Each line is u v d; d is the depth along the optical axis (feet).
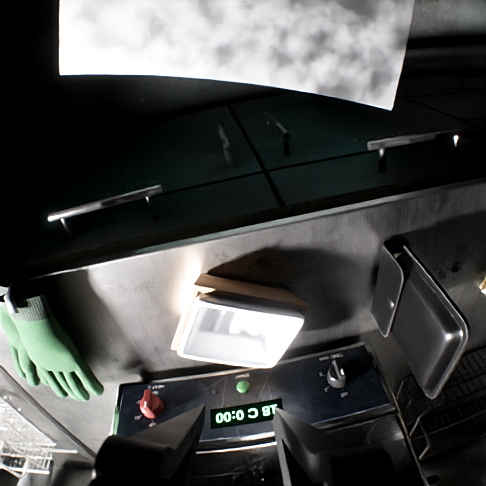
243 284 1.088
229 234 1.040
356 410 1.015
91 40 1.188
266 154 1.757
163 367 1.404
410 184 1.029
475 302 1.243
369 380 1.096
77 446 1.982
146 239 1.150
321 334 1.298
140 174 1.984
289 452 0.397
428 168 1.221
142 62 1.250
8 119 3.548
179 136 2.559
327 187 1.286
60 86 3.377
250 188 1.442
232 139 2.142
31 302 1.054
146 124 3.669
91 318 1.234
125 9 1.124
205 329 1.156
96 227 1.500
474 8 2.662
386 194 1.014
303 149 1.701
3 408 1.736
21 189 3.291
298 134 1.936
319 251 1.066
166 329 1.264
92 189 1.991
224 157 1.869
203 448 1.060
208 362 1.383
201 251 1.062
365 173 1.312
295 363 1.265
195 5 1.123
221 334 1.167
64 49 1.201
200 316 1.062
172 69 1.270
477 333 1.381
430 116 1.776
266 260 1.084
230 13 1.141
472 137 1.388
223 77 1.290
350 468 0.245
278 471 0.920
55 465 2.283
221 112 2.995
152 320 1.236
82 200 1.870
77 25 1.148
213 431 1.102
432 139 1.192
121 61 1.244
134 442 0.287
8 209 3.421
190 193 1.552
